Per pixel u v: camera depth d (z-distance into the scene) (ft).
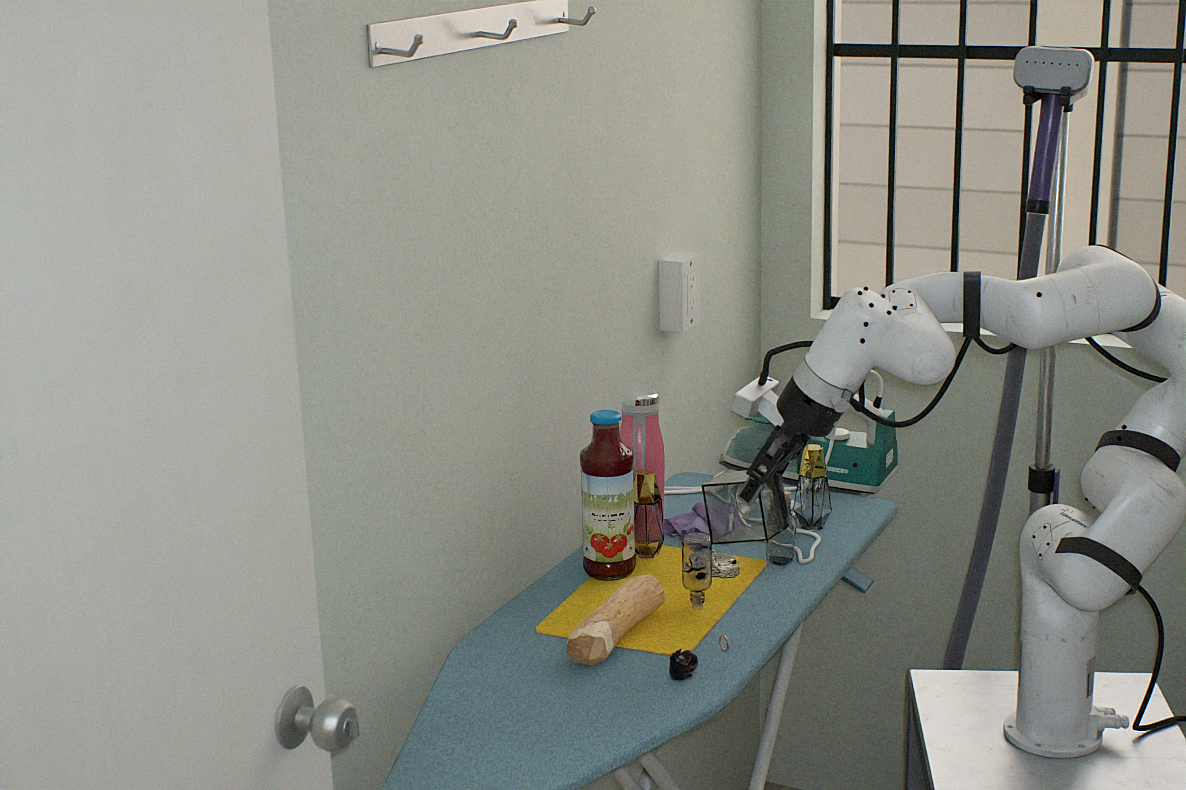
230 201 4.824
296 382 5.236
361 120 6.254
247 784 5.183
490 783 5.859
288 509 5.260
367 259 6.390
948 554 10.164
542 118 7.515
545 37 7.458
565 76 7.668
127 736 4.602
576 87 7.777
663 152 8.734
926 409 6.636
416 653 7.037
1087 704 6.943
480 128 7.038
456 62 6.810
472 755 6.052
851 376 6.319
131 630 4.576
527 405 7.686
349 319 6.326
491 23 6.993
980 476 9.930
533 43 7.366
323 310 6.169
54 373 4.193
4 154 3.962
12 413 4.066
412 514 6.887
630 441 7.818
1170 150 9.139
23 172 4.027
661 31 8.548
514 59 7.231
